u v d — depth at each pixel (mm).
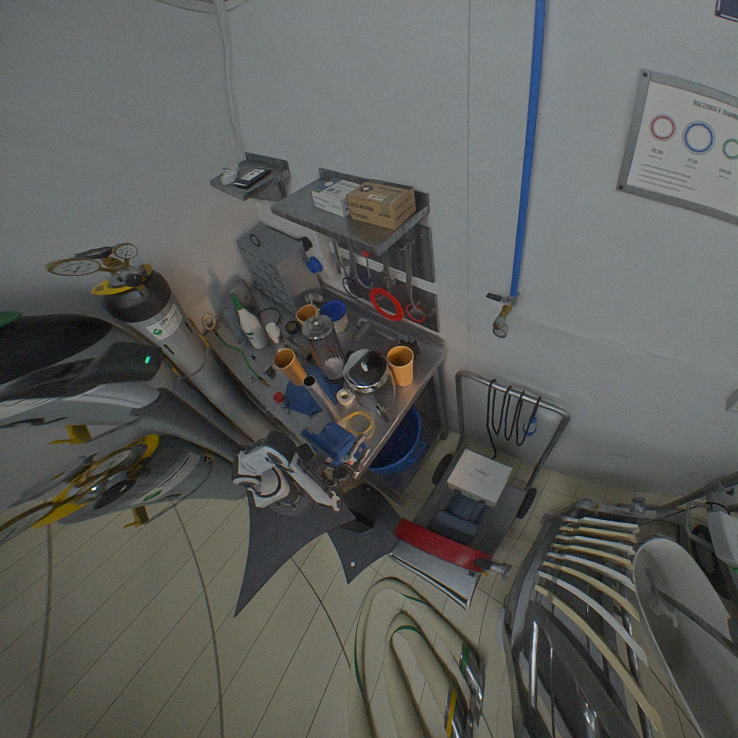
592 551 706
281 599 943
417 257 1001
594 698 534
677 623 931
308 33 733
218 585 980
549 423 1262
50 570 1084
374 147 857
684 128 509
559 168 671
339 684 843
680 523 1128
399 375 1041
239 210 1280
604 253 731
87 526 1142
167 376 794
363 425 955
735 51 388
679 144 528
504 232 824
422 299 1112
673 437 992
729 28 370
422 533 844
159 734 856
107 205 698
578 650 577
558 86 579
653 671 874
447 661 854
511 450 1605
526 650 699
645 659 600
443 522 976
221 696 863
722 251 596
